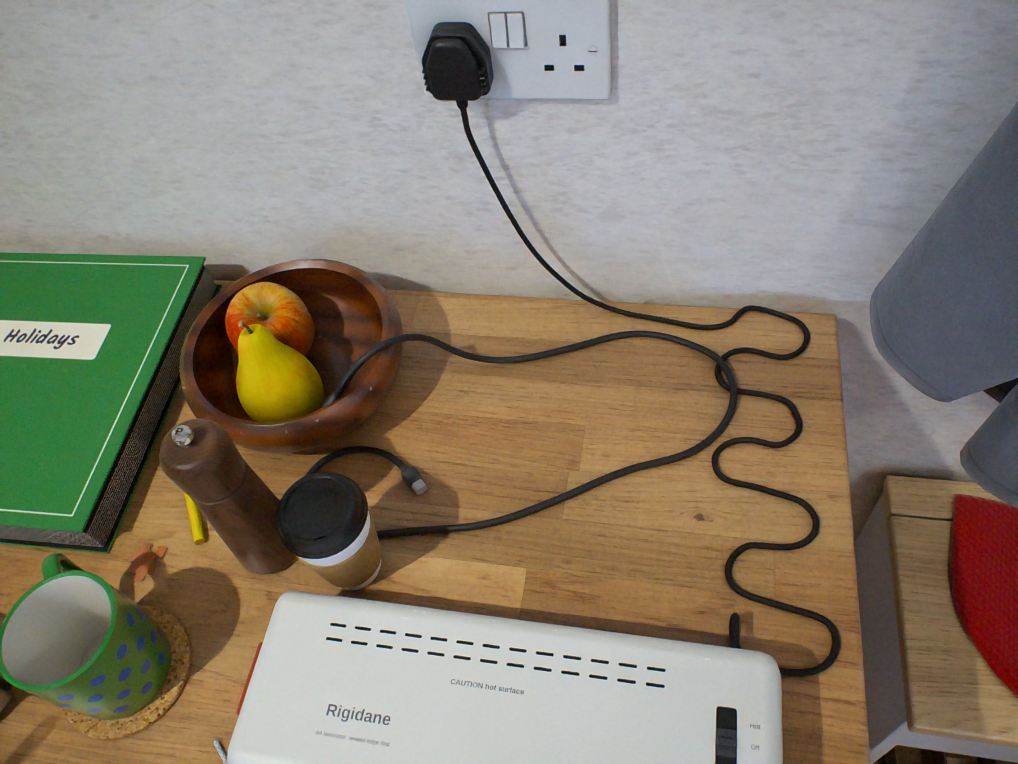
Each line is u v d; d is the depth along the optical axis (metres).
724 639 0.600
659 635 0.607
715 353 0.733
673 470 0.683
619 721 0.514
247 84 0.682
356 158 0.729
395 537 0.677
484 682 0.537
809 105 0.609
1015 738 0.798
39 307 0.816
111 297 0.812
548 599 0.632
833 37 0.564
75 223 0.872
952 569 0.893
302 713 0.540
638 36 0.587
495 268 0.817
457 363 0.772
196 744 0.601
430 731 0.524
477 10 0.582
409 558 0.665
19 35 0.681
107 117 0.739
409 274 0.847
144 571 0.683
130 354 0.766
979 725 0.808
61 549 0.706
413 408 0.749
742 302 0.796
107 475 0.693
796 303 0.784
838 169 0.651
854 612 0.600
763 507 0.655
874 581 1.010
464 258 0.813
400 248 0.817
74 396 0.745
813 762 0.547
